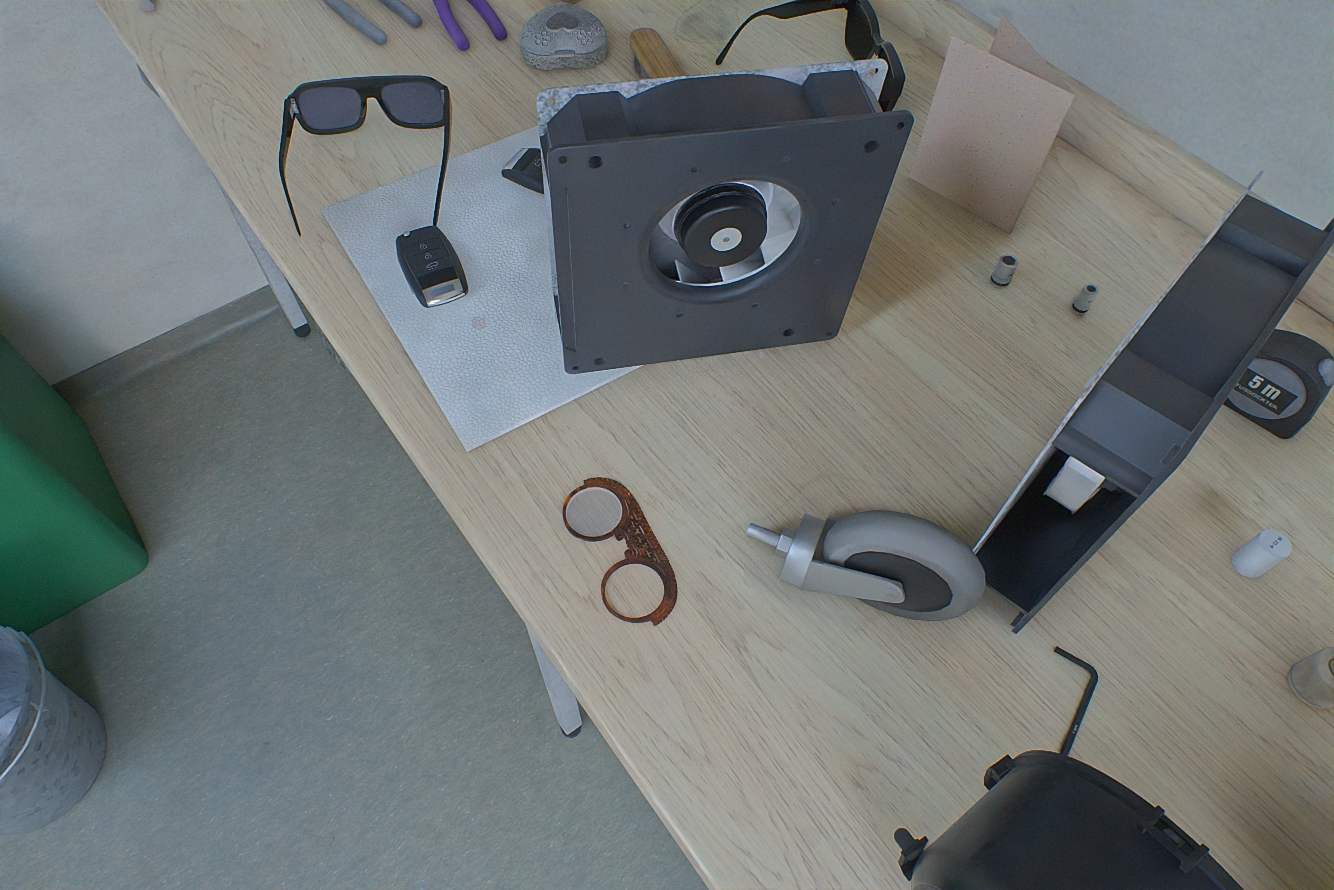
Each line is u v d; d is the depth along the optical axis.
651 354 0.683
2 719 1.434
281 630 1.521
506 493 0.637
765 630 0.584
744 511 0.631
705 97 0.525
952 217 0.791
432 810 1.369
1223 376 0.430
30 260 1.527
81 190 1.497
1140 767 0.539
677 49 0.920
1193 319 0.443
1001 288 0.746
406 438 0.662
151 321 1.753
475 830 1.354
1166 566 0.611
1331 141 0.673
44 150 1.420
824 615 0.590
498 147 0.829
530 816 1.365
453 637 1.517
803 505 0.634
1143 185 0.802
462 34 0.910
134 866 1.324
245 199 0.796
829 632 0.584
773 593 0.598
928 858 0.418
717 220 0.577
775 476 0.647
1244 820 0.524
